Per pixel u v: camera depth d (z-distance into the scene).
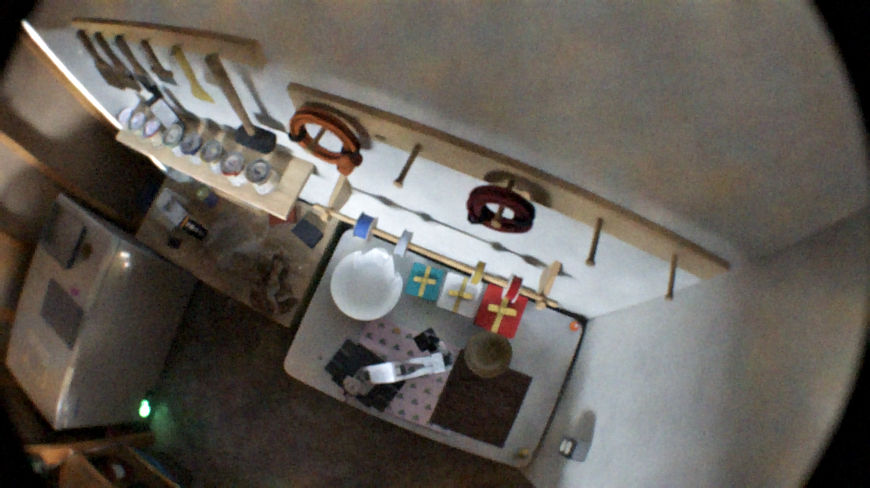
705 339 0.657
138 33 0.675
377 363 1.299
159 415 1.895
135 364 1.678
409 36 0.498
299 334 1.365
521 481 1.864
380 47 0.541
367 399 1.263
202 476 1.804
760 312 0.511
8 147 1.044
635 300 1.044
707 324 0.671
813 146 0.303
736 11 0.244
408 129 0.693
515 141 0.630
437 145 0.705
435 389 1.321
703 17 0.275
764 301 0.509
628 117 0.462
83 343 1.219
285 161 1.093
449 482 1.864
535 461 1.244
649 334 0.912
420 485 1.857
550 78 0.467
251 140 0.884
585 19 0.358
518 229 0.717
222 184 1.071
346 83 0.663
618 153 0.537
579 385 1.221
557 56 0.428
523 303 1.311
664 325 0.854
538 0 0.363
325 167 1.087
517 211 0.668
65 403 1.135
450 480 1.868
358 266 1.422
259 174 1.005
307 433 1.926
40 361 1.140
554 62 0.439
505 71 0.492
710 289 0.707
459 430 1.280
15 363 1.116
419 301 1.408
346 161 0.754
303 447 1.901
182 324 2.068
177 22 0.629
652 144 0.483
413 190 0.992
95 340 1.334
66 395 1.143
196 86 0.771
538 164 0.662
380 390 1.273
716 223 0.555
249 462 1.856
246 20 0.572
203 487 1.782
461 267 1.040
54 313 1.194
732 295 0.617
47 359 1.147
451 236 1.195
